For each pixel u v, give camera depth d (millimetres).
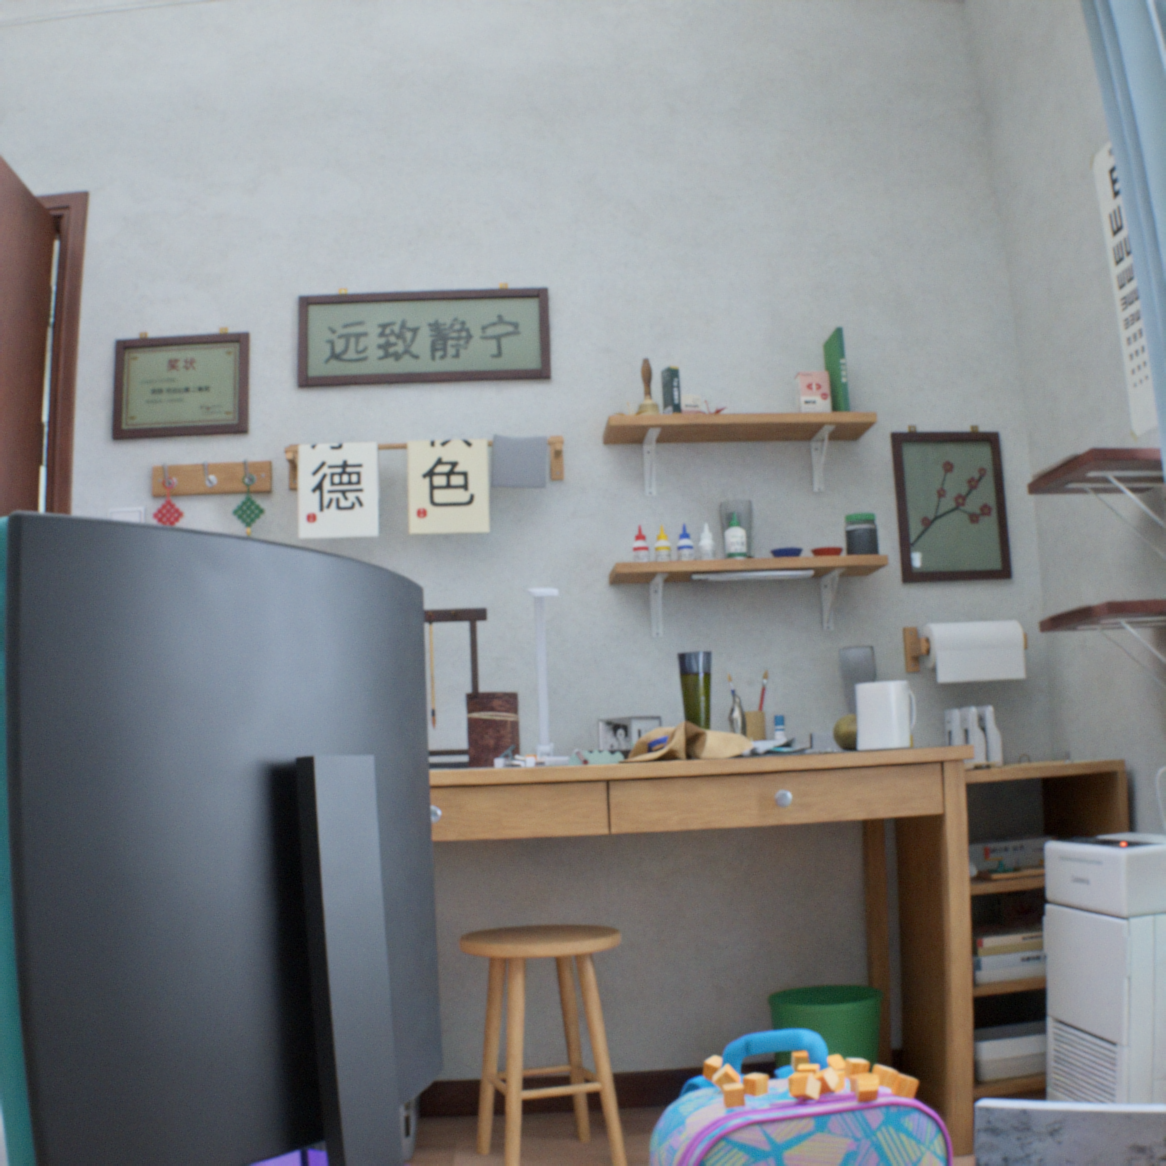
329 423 2940
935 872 2611
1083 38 2528
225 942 729
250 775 761
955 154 3131
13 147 2976
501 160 3047
